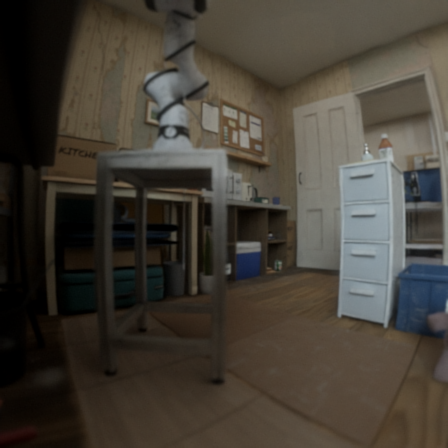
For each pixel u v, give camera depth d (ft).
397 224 3.471
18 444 1.050
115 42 5.848
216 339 2.095
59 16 0.666
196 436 1.415
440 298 2.532
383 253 3.221
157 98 2.699
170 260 6.193
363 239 3.486
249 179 9.171
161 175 3.069
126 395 1.828
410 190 10.160
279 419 1.577
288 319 3.788
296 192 10.080
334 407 1.639
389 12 5.294
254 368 2.371
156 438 1.368
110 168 2.163
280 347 2.832
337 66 8.358
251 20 6.518
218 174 2.174
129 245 4.291
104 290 2.114
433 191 9.293
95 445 1.217
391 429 1.273
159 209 6.564
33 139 1.641
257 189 9.447
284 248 8.328
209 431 1.470
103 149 4.283
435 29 5.271
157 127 6.768
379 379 1.913
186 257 6.618
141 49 6.376
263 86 9.992
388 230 3.182
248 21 6.569
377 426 1.330
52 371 2.008
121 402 1.724
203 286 5.422
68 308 3.601
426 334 2.599
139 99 6.394
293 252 9.376
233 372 2.302
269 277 7.295
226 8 6.047
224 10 6.129
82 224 5.011
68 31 0.752
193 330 3.395
